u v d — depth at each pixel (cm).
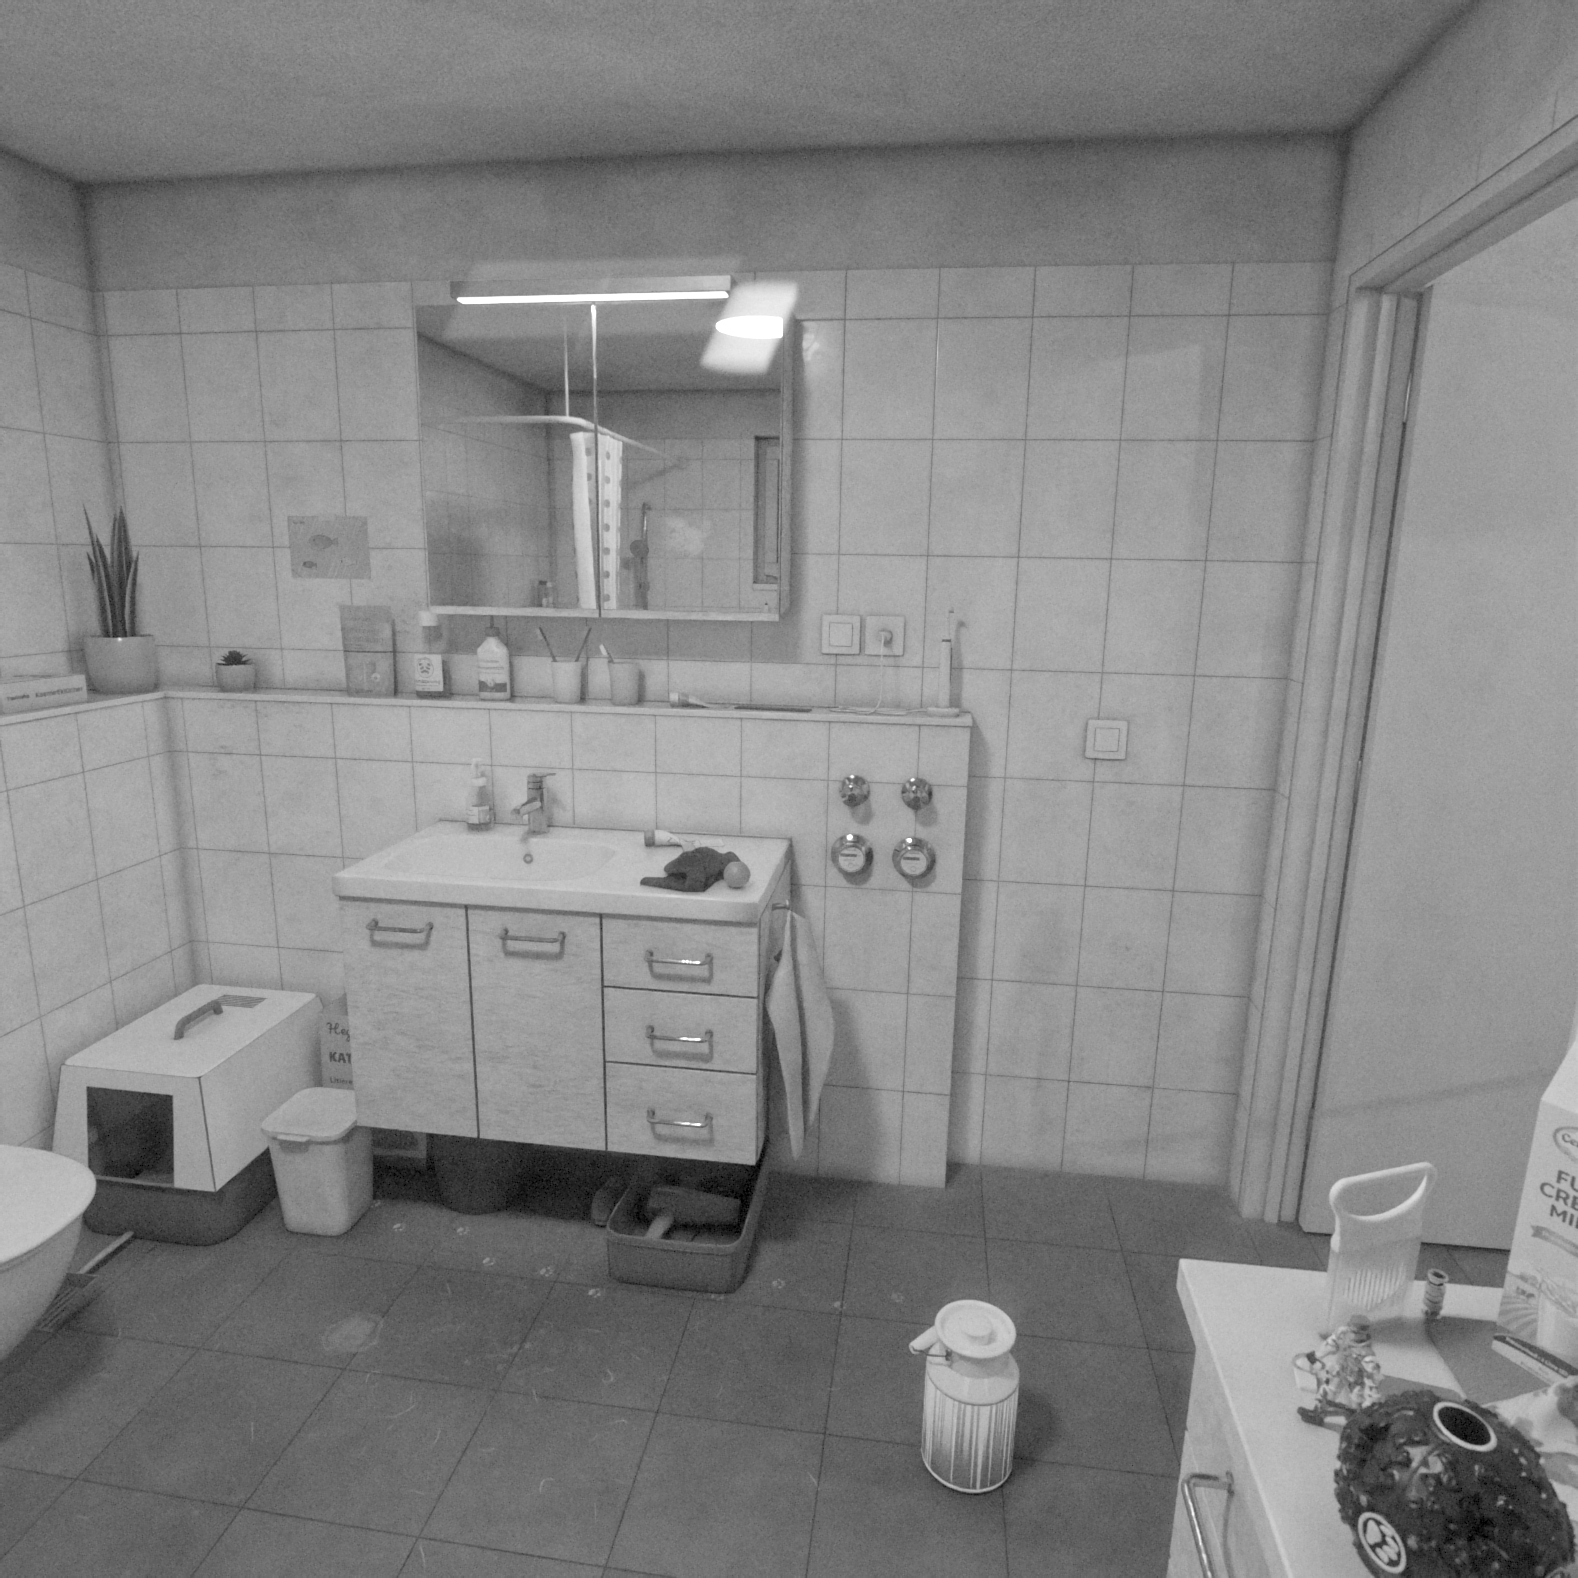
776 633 241.4
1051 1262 225.1
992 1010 252.9
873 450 229.8
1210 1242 232.5
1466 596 203.1
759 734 234.6
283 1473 169.1
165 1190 221.1
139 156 225.6
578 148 219.8
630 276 229.5
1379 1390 66.1
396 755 248.5
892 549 233.7
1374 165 191.3
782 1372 193.1
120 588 245.9
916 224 219.4
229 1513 161.5
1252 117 198.2
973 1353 163.4
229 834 259.6
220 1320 203.1
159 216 242.1
